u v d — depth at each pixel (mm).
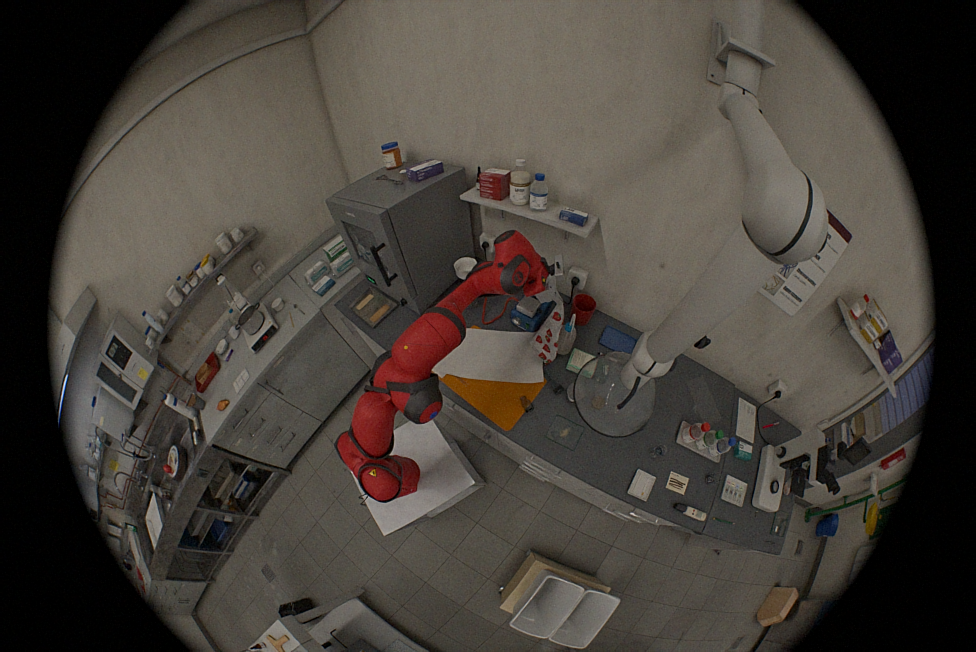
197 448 699
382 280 1161
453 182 956
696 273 733
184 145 415
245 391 965
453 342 563
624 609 796
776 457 538
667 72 340
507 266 641
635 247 843
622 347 1055
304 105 978
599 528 1236
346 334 1575
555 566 1003
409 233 904
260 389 1084
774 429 678
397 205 789
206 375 960
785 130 204
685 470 699
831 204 192
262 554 921
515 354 1066
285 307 1331
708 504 587
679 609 649
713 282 245
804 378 529
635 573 970
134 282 409
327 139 1295
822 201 67
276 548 1005
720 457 691
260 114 761
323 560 1048
